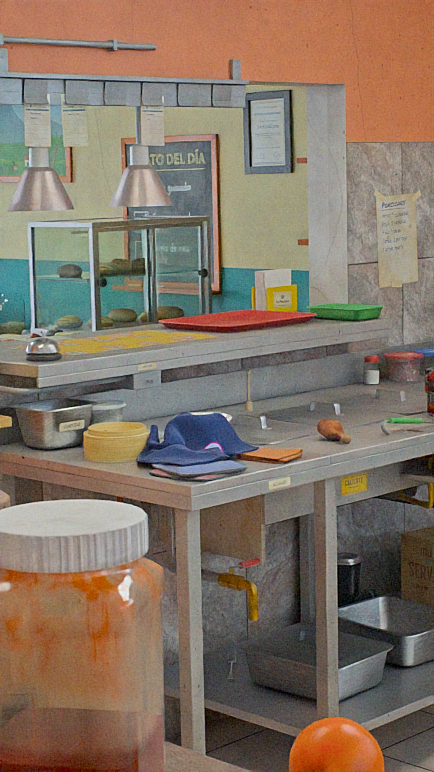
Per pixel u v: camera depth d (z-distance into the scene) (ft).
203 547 12.301
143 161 13.132
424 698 12.576
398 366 15.029
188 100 13.229
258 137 20.910
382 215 15.267
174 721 13.792
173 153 22.075
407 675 13.134
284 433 12.134
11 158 24.725
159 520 12.635
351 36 14.727
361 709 12.341
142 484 10.722
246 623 14.356
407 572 14.819
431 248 15.872
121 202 13.042
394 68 15.218
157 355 12.519
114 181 23.079
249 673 13.282
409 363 15.253
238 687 12.931
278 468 10.976
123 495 10.878
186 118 21.858
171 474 10.664
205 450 11.163
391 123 15.254
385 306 15.420
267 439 11.928
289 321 14.188
